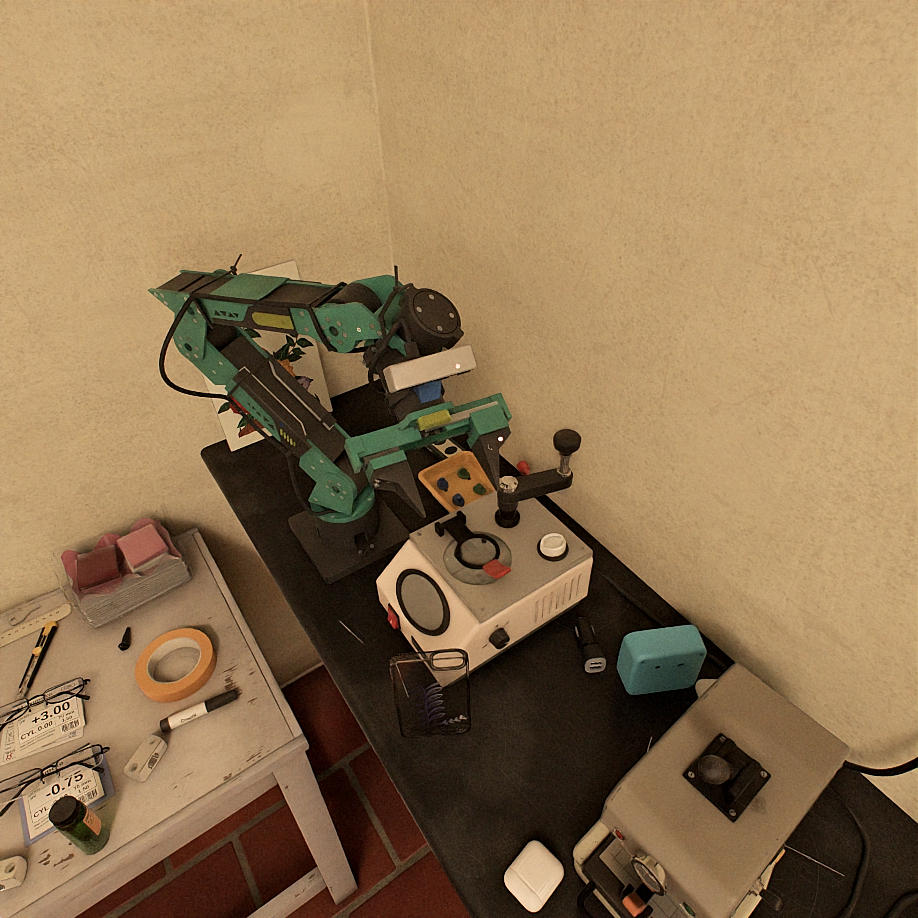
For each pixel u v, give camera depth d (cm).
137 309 99.4
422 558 84.1
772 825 53.5
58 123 82.4
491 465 71.2
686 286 66.7
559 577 81.5
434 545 84.3
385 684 83.0
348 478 88.7
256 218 102.0
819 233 53.7
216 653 104.5
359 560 96.1
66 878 82.3
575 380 88.2
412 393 70.3
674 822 53.8
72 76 80.8
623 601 91.2
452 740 77.5
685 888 51.8
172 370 107.6
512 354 98.7
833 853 68.1
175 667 102.9
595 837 64.7
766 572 73.2
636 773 56.7
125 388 104.9
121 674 102.4
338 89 98.7
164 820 86.9
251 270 106.0
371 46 97.8
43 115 81.2
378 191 111.0
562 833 69.9
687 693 81.0
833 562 65.3
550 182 77.3
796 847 68.5
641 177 66.1
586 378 86.1
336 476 88.2
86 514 113.1
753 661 81.0
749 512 71.7
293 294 75.7
